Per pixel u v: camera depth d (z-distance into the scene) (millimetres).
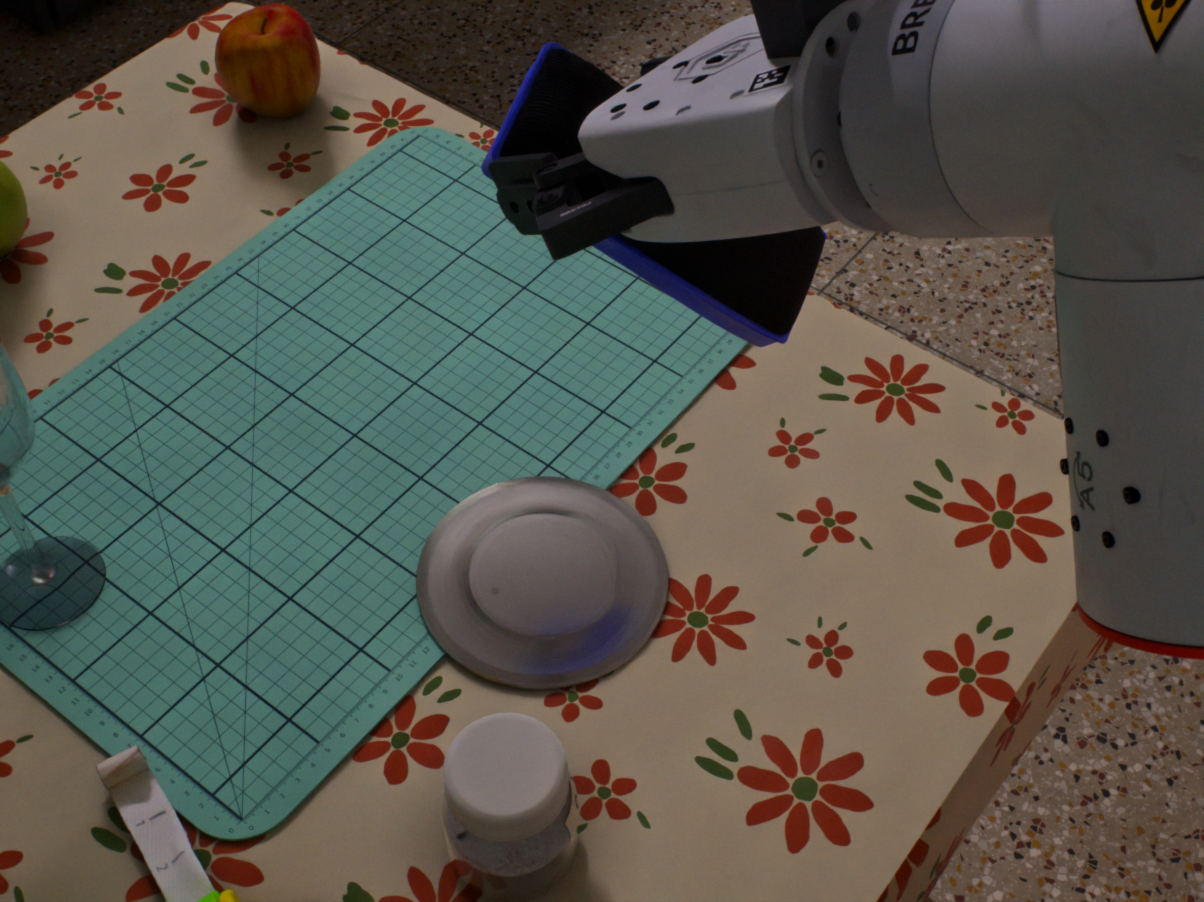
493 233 915
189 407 821
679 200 483
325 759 683
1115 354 373
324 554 758
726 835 663
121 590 742
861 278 1985
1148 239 358
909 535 772
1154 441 371
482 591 738
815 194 454
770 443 811
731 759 687
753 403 830
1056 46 366
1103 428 383
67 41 2313
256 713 698
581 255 903
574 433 811
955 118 393
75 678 709
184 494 782
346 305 874
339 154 966
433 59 2292
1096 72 356
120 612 734
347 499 781
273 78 948
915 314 1942
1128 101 351
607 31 2344
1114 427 379
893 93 409
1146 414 371
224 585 745
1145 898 1432
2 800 671
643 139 479
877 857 657
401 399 826
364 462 797
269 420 816
